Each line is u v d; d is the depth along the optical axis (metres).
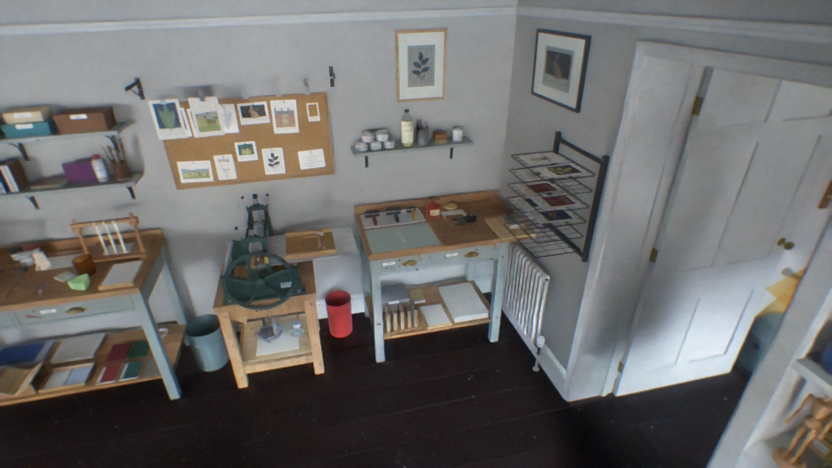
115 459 2.515
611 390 2.835
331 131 2.892
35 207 2.714
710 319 2.661
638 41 1.819
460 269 3.650
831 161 2.473
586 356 2.617
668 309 2.534
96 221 2.578
